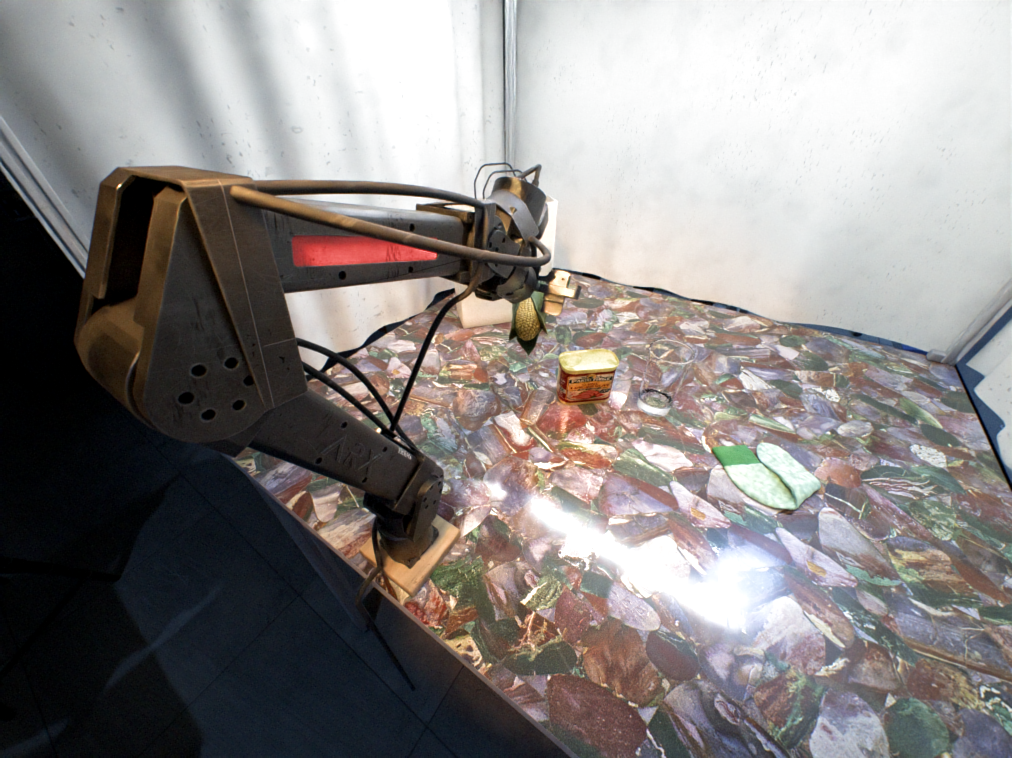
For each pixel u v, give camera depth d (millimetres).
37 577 1351
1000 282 675
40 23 367
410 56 729
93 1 398
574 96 891
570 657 384
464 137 916
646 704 354
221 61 499
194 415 172
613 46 808
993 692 355
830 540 473
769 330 860
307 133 608
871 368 742
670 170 864
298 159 609
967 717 342
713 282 947
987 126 602
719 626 402
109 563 1385
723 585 434
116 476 1695
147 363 152
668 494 530
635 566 453
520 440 616
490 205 321
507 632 402
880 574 440
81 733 1020
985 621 400
